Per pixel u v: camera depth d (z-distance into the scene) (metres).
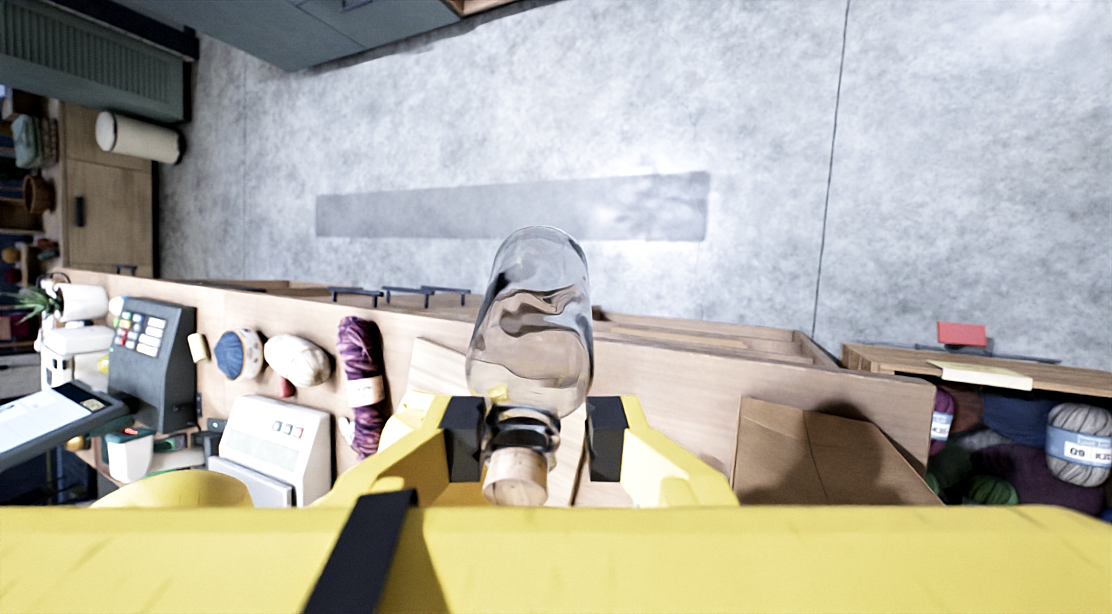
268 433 0.736
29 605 0.051
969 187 0.979
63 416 0.825
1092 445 0.658
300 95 2.189
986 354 0.899
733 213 1.221
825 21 1.099
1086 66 0.885
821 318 1.127
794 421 0.365
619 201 1.385
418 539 0.060
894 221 1.046
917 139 1.020
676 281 1.306
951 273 0.999
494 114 1.610
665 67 1.298
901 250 1.042
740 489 0.229
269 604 0.051
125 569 0.056
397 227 1.883
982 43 0.959
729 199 1.225
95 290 1.182
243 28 1.700
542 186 1.521
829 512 0.066
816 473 0.284
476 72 1.643
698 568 0.056
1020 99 0.933
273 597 0.052
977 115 0.968
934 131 1.004
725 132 1.224
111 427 1.100
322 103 2.105
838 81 1.090
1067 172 0.904
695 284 1.279
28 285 2.726
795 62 1.134
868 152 1.066
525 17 1.529
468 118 1.670
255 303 0.833
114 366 1.031
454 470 0.103
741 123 1.203
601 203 1.415
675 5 1.277
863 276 1.080
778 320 1.176
